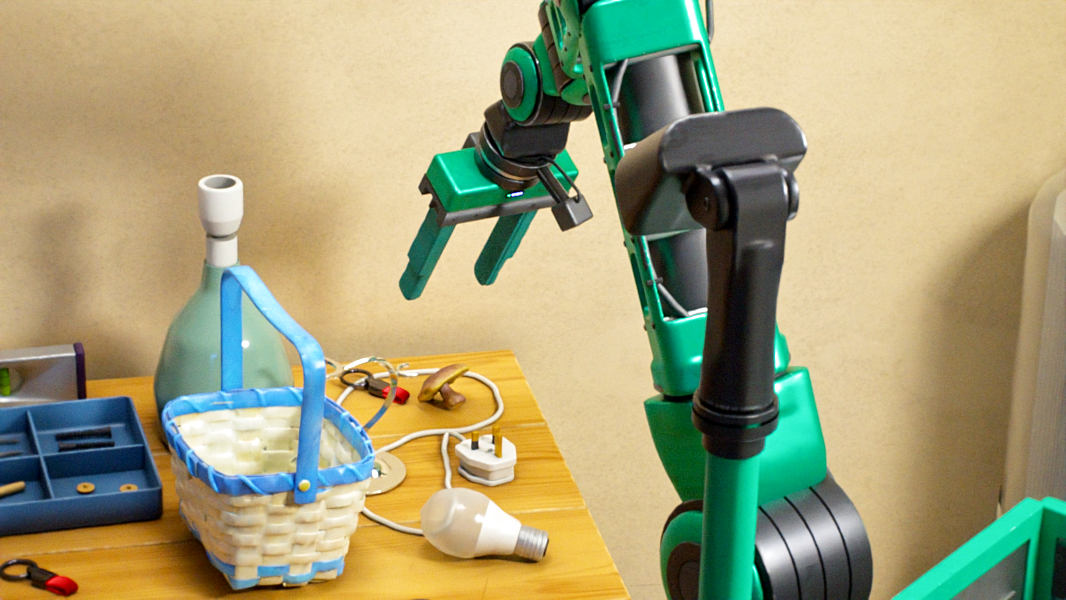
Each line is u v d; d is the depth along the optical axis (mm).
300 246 3064
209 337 2867
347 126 3021
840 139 3139
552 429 3209
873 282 3216
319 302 3093
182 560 2742
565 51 2502
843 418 3276
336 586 2709
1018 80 3153
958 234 3213
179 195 3015
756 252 1830
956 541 3371
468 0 2993
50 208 2992
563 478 2891
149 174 2999
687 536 2283
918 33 3108
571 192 3101
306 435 2611
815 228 3175
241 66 2973
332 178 3041
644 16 2267
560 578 2729
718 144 1845
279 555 2668
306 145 3021
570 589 2713
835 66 3104
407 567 2740
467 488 2870
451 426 2978
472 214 2776
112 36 2933
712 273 1858
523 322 3150
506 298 3135
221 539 2658
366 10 2976
